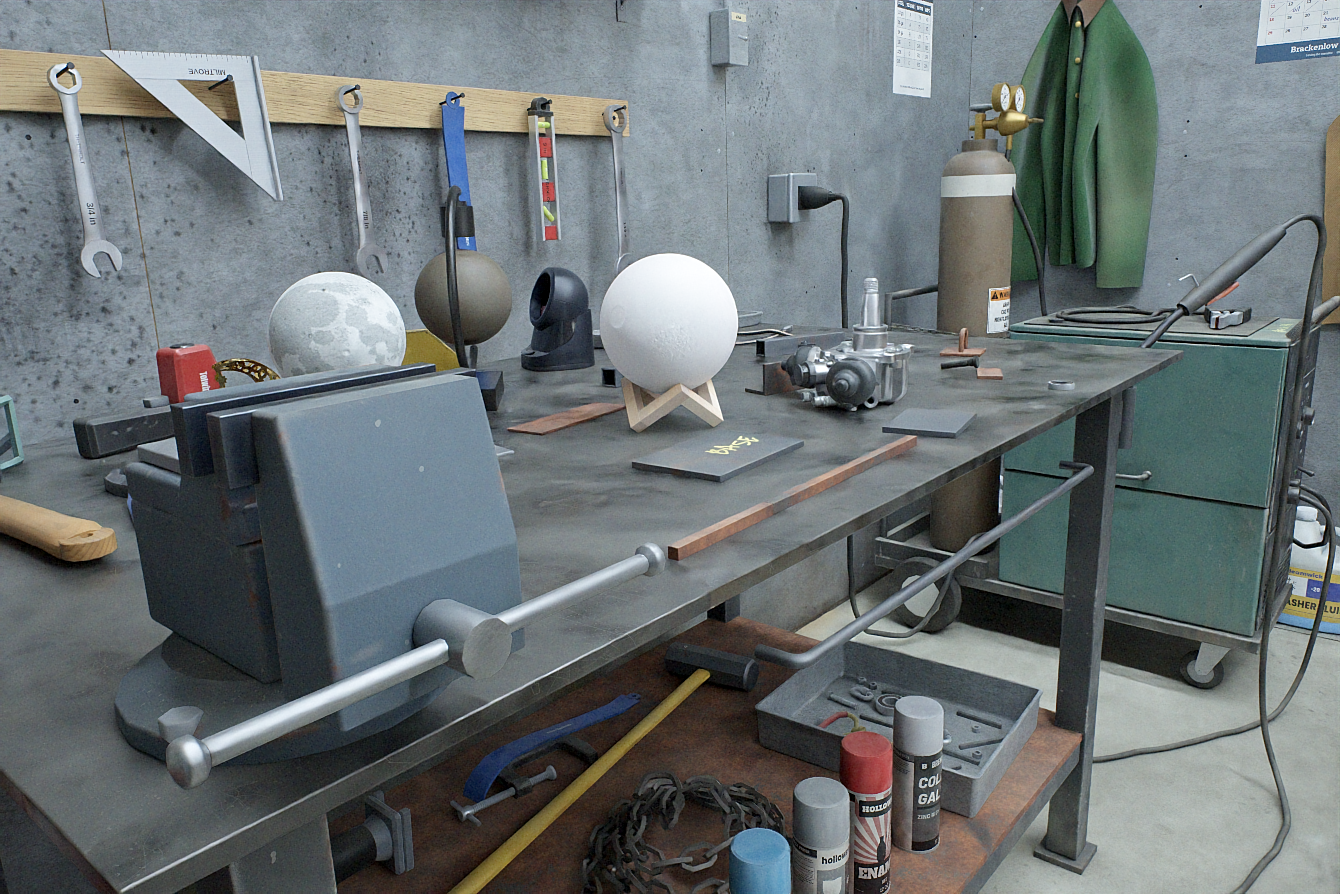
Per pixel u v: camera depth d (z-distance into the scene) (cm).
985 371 132.1
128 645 56.7
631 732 156.2
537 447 100.2
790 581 250.1
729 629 200.1
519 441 103.0
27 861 120.9
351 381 45.4
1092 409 146.0
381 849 127.5
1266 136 245.7
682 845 133.4
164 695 46.0
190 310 127.0
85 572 68.6
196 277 127.0
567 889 125.5
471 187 158.2
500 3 157.8
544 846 134.1
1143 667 230.7
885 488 82.4
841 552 268.6
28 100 108.8
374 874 129.5
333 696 36.0
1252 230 251.8
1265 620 178.2
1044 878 161.0
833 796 109.7
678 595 61.4
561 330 145.1
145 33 118.6
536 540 72.3
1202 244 259.9
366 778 43.7
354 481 39.6
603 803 143.3
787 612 250.9
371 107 140.8
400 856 128.4
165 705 45.5
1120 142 263.9
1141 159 261.9
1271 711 209.7
